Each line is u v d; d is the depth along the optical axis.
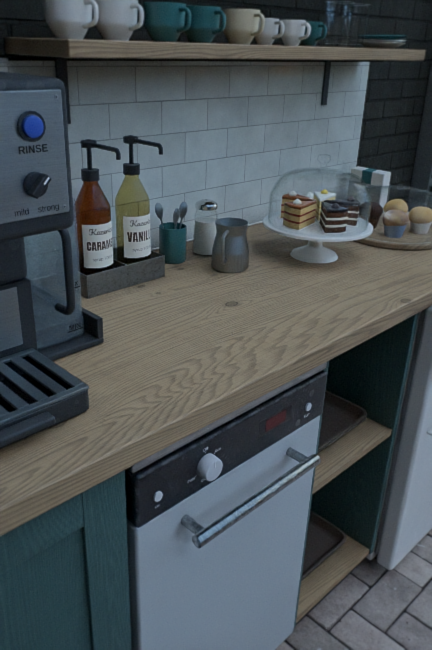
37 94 0.676
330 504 1.782
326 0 1.705
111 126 1.332
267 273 1.402
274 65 1.628
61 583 0.832
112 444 0.793
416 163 2.349
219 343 1.068
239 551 1.151
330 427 1.523
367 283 1.361
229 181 1.651
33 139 0.686
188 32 1.261
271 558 1.257
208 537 0.945
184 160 1.513
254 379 0.958
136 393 0.909
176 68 1.405
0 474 0.732
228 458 1.013
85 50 1.003
